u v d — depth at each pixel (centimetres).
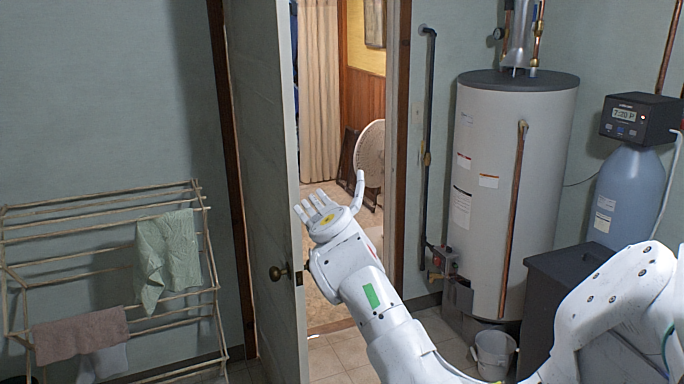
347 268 73.9
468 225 242.1
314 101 476.0
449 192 279.5
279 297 196.1
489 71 243.1
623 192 194.8
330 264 74.7
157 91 203.1
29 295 211.0
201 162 219.7
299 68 463.5
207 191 225.2
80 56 188.8
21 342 184.4
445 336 278.0
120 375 239.4
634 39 208.1
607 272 57.9
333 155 501.5
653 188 191.7
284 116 142.9
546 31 250.0
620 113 189.7
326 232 79.9
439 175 272.8
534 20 211.9
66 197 197.6
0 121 186.2
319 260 76.4
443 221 285.0
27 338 195.4
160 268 188.7
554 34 245.7
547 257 194.1
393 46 240.9
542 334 194.5
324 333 282.0
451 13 242.4
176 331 243.0
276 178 163.5
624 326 52.9
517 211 228.2
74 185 203.1
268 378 246.5
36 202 193.8
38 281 210.5
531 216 229.7
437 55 247.2
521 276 241.3
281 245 178.1
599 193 204.0
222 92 211.3
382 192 368.0
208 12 198.9
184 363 250.3
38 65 184.8
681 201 200.6
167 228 181.8
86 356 221.9
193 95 209.0
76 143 198.2
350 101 474.8
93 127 198.6
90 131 198.7
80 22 185.2
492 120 217.7
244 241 238.7
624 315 51.6
